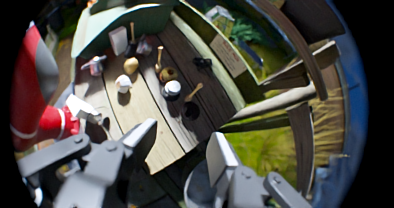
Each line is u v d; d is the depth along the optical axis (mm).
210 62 403
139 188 812
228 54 388
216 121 351
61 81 663
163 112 298
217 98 377
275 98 377
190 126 315
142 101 285
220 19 965
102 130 222
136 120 266
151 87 304
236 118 640
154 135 73
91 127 210
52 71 66
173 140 288
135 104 276
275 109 381
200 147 657
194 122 322
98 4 225
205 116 340
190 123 317
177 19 444
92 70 205
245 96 426
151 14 240
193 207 384
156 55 338
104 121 231
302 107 189
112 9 319
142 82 298
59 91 635
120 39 236
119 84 234
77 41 177
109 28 191
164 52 352
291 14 62
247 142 1416
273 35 5841
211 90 377
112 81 264
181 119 311
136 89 287
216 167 51
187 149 293
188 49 396
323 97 65
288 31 76
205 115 341
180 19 453
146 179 872
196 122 325
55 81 84
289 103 304
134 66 265
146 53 293
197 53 406
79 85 213
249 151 1349
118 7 337
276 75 260
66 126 211
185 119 315
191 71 369
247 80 379
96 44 208
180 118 311
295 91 270
